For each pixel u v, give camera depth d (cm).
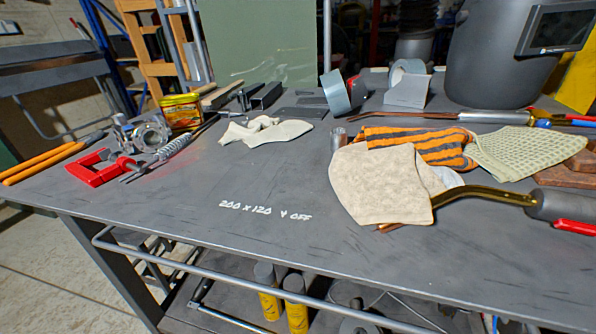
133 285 72.3
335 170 35.6
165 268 130.4
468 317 77.6
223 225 33.7
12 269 137.6
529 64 52.0
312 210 34.9
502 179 36.2
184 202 38.8
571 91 73.4
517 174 35.7
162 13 116.4
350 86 65.5
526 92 55.6
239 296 89.1
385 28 399.7
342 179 34.6
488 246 27.7
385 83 106.7
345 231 31.1
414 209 28.4
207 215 35.7
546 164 35.4
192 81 132.9
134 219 36.2
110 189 43.6
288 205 36.3
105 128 240.9
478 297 23.0
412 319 78.2
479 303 22.5
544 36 47.9
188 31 290.0
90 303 116.7
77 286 125.1
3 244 155.2
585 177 34.8
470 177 38.7
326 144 52.3
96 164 52.4
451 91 66.3
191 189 41.7
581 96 73.3
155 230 33.9
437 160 35.1
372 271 26.1
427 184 31.5
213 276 37.9
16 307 117.8
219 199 38.8
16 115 197.2
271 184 41.2
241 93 71.1
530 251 26.7
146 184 44.1
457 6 567.6
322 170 43.7
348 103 58.8
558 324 20.7
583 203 26.1
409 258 27.1
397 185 31.2
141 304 75.7
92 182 43.7
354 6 633.3
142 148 53.2
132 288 72.1
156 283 107.5
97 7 224.7
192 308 84.3
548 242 27.5
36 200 42.4
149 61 220.5
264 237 31.3
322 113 67.1
